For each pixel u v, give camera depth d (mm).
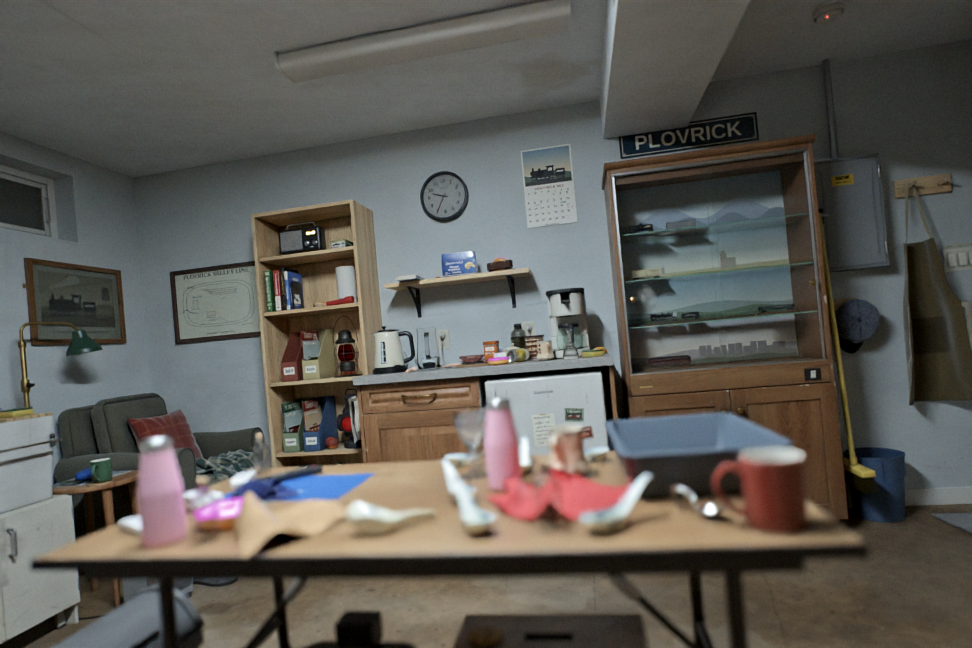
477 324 3192
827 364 2523
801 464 711
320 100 2763
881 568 2150
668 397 2631
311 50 2258
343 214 3246
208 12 1992
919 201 2730
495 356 2798
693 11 1877
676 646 1754
